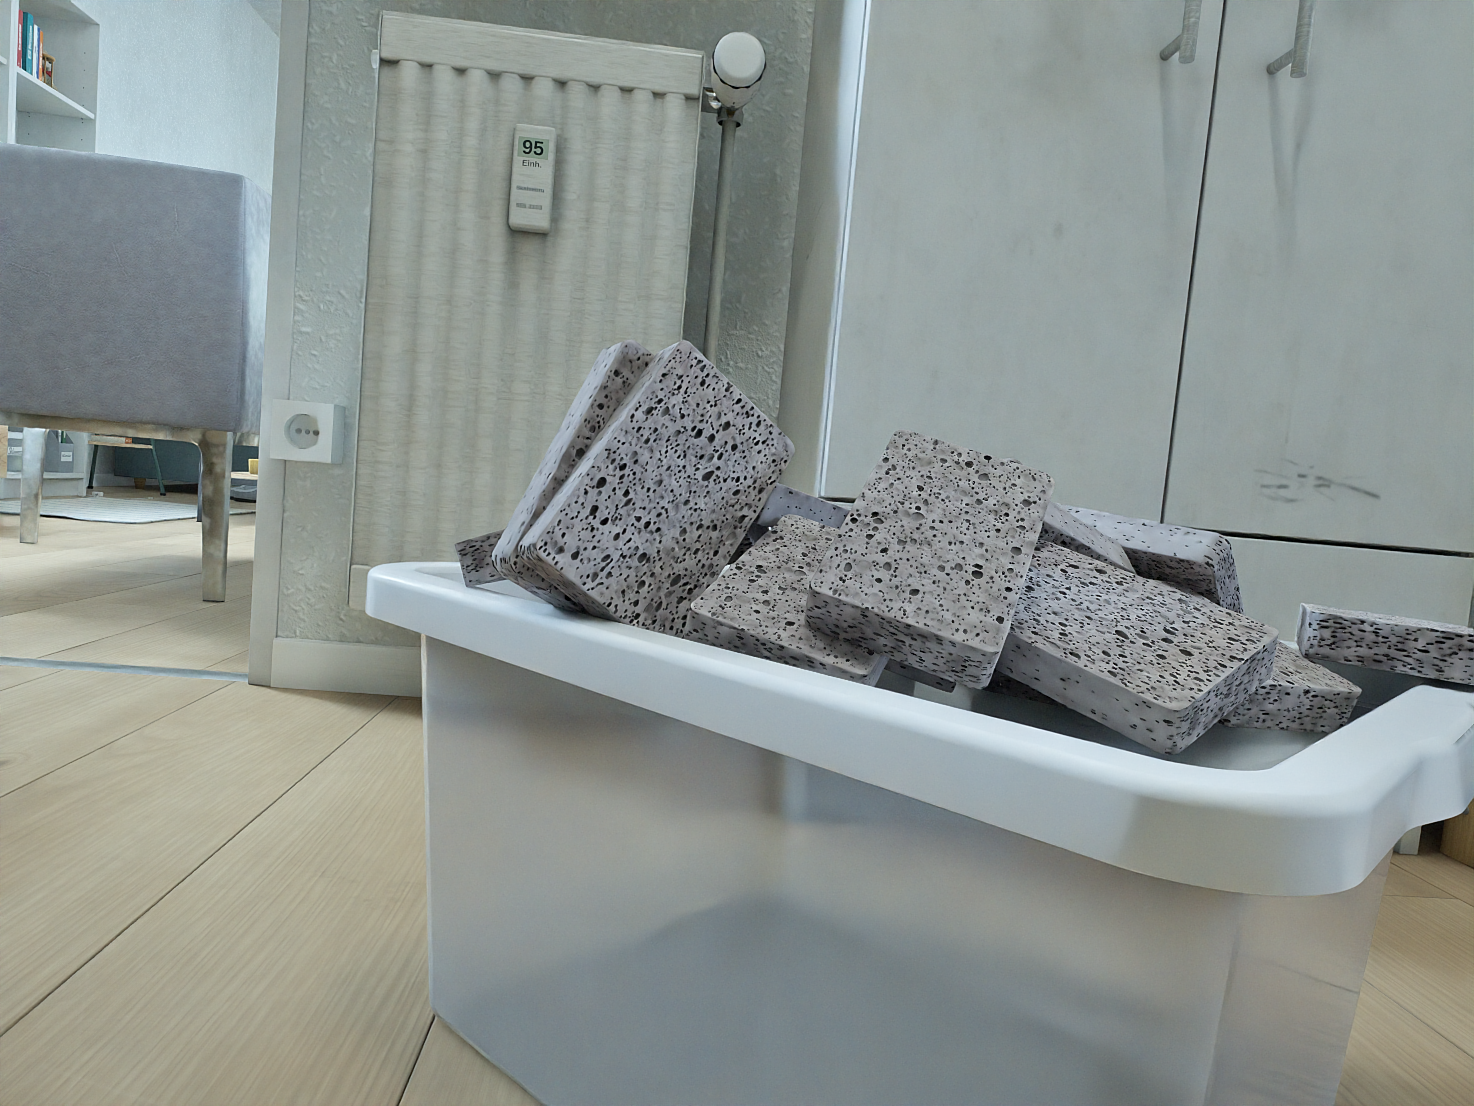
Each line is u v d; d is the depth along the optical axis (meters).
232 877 0.643
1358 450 0.843
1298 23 0.768
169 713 1.002
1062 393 0.818
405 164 0.980
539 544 0.357
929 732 0.258
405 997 0.520
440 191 0.985
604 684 0.348
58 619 1.421
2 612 1.436
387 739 0.979
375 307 0.995
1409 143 0.823
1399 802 0.254
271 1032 0.479
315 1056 0.463
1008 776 0.242
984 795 0.247
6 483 3.400
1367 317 0.834
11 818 0.706
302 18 1.087
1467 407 0.848
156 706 1.022
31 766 0.814
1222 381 0.828
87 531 2.595
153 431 1.646
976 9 0.785
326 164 1.106
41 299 1.588
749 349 1.162
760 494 0.411
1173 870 0.218
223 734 0.948
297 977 0.530
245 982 0.521
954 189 0.796
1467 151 0.828
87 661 1.189
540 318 1.009
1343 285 0.829
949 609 0.344
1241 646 0.355
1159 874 0.219
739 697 0.304
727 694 0.307
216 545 1.676
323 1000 0.511
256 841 0.704
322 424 1.091
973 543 0.370
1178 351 0.823
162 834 0.702
